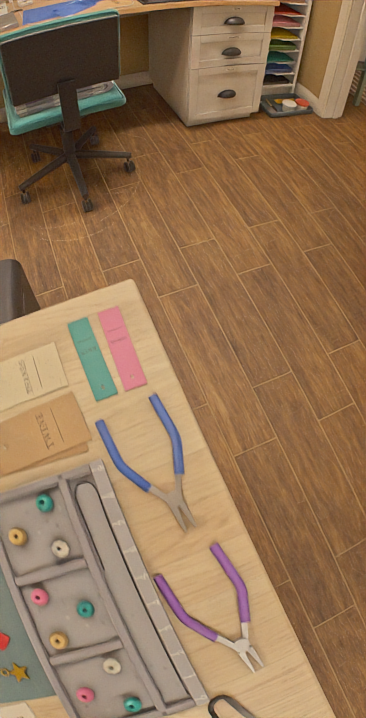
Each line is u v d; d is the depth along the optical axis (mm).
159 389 400
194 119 1934
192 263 1593
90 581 313
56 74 1136
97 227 1668
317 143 2007
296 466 1254
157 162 1867
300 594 1067
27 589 305
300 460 1262
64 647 282
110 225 1674
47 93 1192
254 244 1647
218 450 1274
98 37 1063
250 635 296
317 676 933
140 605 305
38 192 1768
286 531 1160
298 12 1748
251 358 1419
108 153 1742
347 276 1595
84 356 411
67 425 377
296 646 290
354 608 1037
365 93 2363
